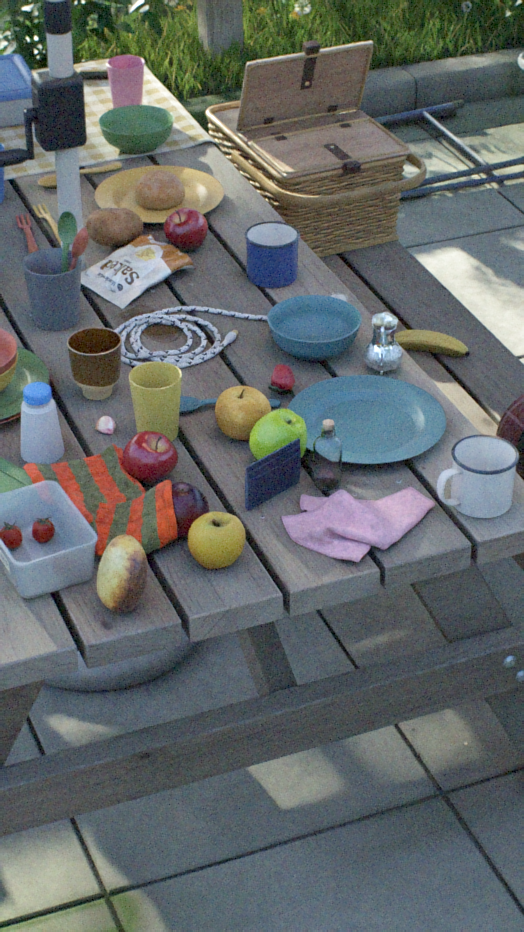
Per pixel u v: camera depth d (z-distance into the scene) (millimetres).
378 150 3501
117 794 2485
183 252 2953
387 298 3430
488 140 5123
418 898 2757
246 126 3569
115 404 2564
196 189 3136
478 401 3138
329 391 2565
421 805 2925
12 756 3021
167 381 2482
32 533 2278
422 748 3038
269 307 2799
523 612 3342
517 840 2858
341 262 3552
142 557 2136
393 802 2932
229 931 2703
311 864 2818
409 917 2725
